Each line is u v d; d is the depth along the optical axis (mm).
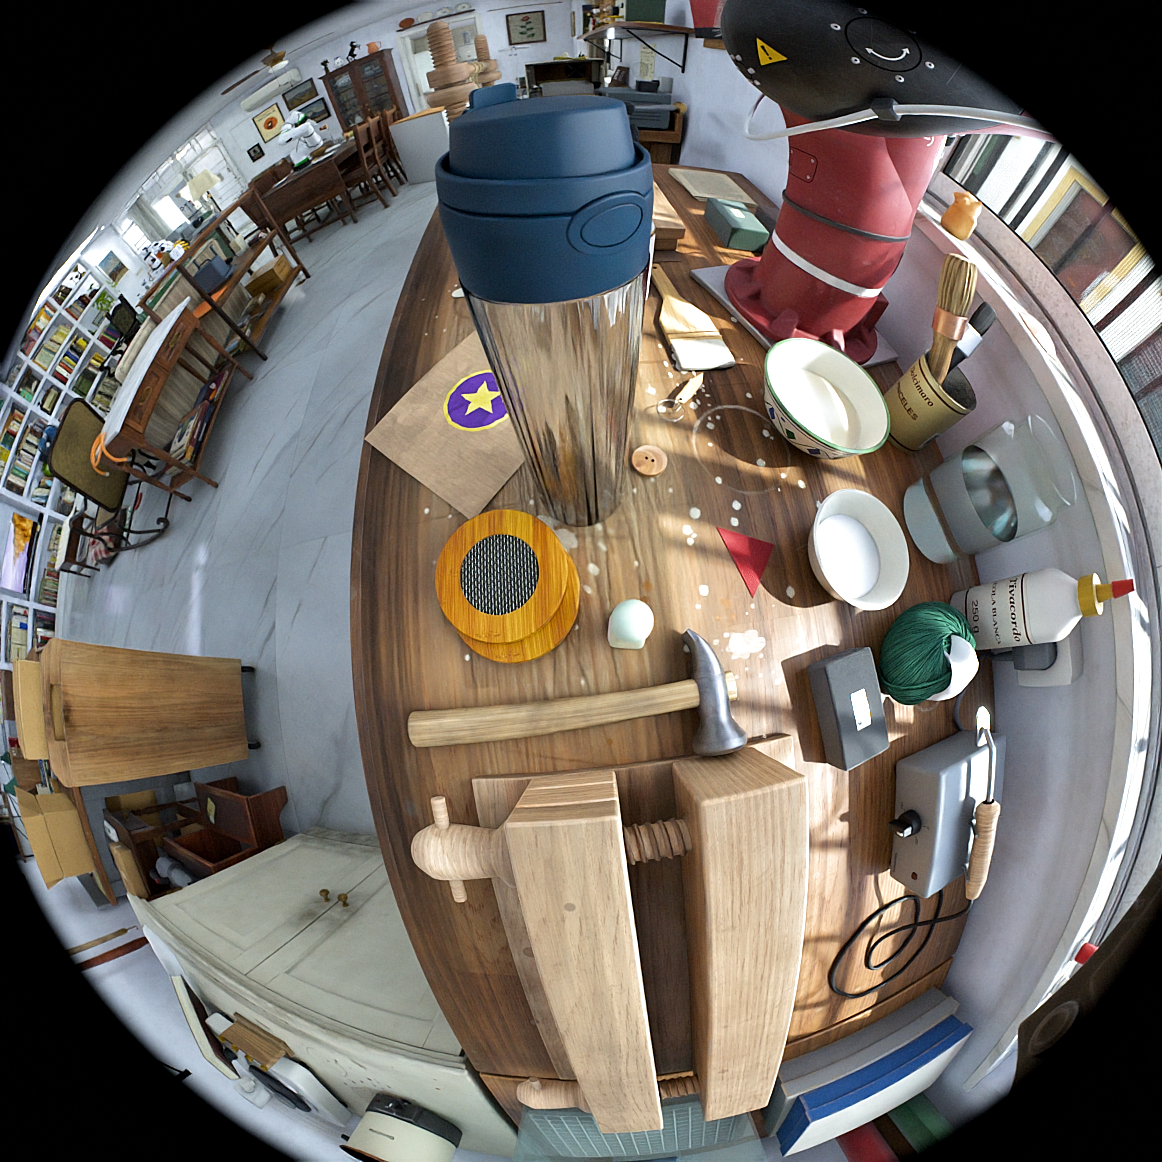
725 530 296
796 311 298
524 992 222
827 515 276
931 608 240
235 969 221
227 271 902
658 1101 113
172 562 1220
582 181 55
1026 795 203
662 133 572
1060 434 154
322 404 1345
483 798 249
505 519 269
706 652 254
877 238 176
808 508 301
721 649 280
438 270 368
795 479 306
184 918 258
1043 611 164
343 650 1148
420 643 281
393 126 1153
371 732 268
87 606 1175
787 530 297
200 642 1145
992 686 268
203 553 1224
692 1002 196
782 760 253
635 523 298
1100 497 116
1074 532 162
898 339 339
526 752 267
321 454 1293
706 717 247
